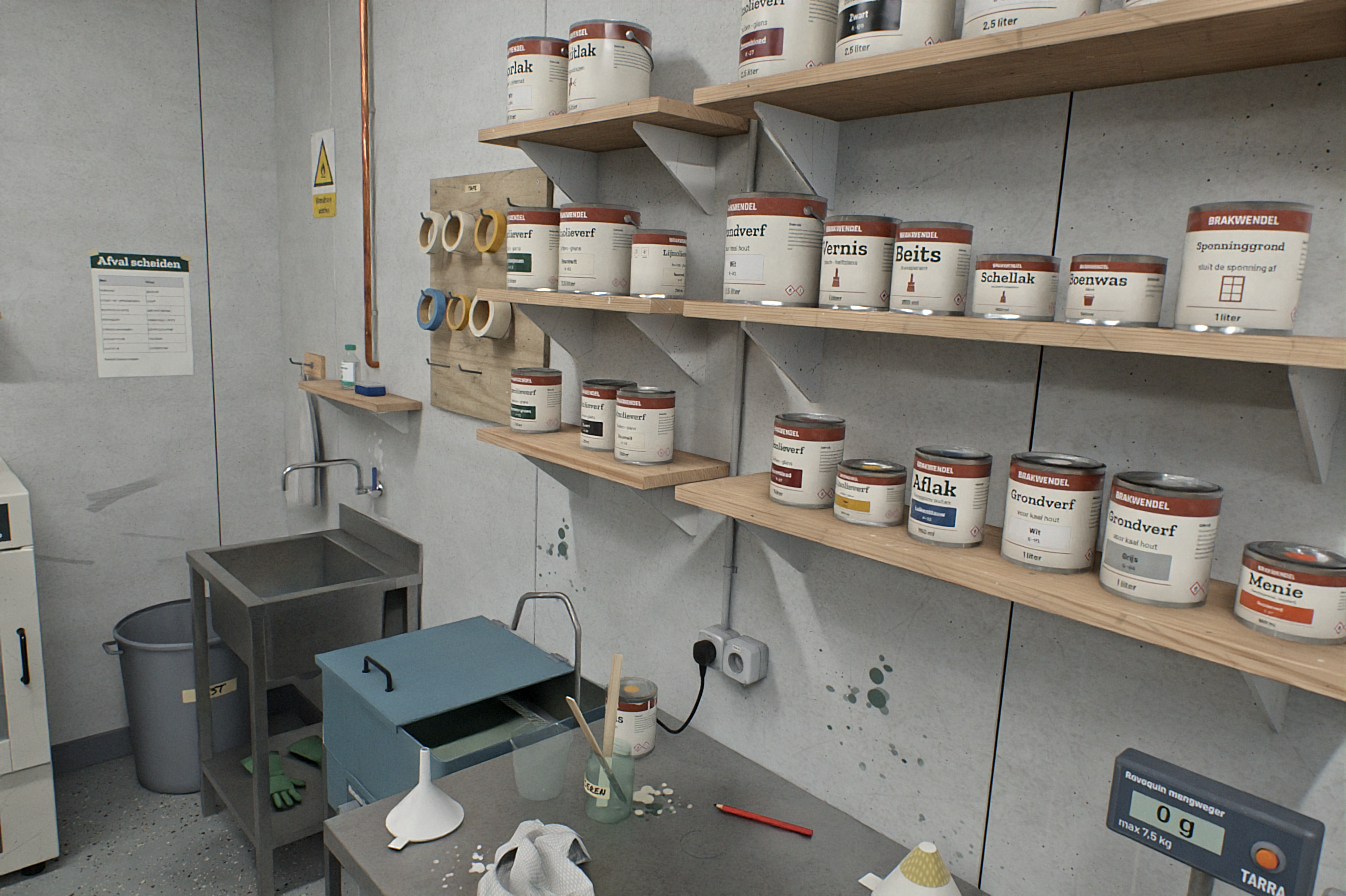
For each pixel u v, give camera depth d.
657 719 1.810
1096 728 1.215
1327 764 1.022
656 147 1.551
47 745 2.535
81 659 3.125
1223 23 0.860
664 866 1.375
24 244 2.832
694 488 1.451
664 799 1.555
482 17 2.190
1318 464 0.963
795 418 1.391
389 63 2.570
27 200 2.820
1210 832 0.924
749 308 1.311
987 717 1.336
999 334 1.028
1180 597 0.972
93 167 2.922
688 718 1.713
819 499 1.351
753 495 1.420
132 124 2.976
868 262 1.243
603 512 1.997
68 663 3.100
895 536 1.215
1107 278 0.991
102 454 3.069
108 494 3.101
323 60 2.908
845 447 1.487
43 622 3.031
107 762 3.215
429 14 2.379
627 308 1.517
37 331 2.891
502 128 1.753
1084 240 1.173
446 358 2.432
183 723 2.979
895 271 1.199
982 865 1.366
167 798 3.015
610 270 1.657
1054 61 1.022
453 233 2.283
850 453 1.481
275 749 2.976
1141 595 0.985
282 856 2.744
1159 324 1.114
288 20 3.097
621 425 1.626
